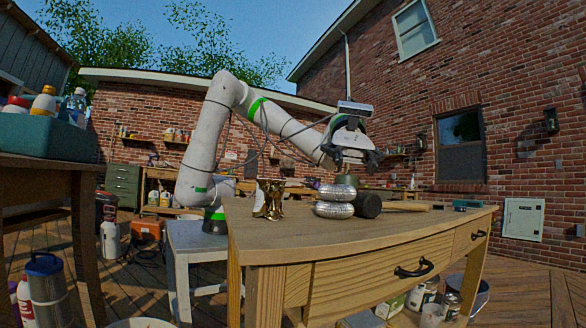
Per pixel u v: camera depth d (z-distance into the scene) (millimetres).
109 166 2516
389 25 3629
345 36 5249
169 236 684
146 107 3286
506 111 1564
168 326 420
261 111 712
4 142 184
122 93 3083
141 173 2844
